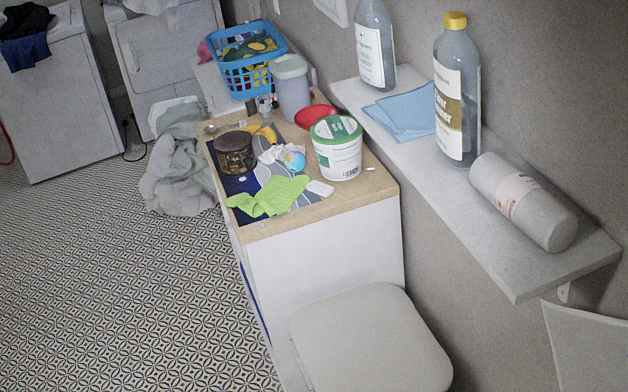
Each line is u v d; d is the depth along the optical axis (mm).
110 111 3733
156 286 2887
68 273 3049
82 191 3655
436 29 1242
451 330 1710
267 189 1768
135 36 3575
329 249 1760
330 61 2062
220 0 4158
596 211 901
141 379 2444
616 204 846
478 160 974
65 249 3215
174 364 2489
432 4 1220
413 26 1345
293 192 1732
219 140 1833
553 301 1108
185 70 3800
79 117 3673
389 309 1719
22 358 2606
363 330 1672
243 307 2703
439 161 1095
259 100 2106
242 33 2462
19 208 3614
